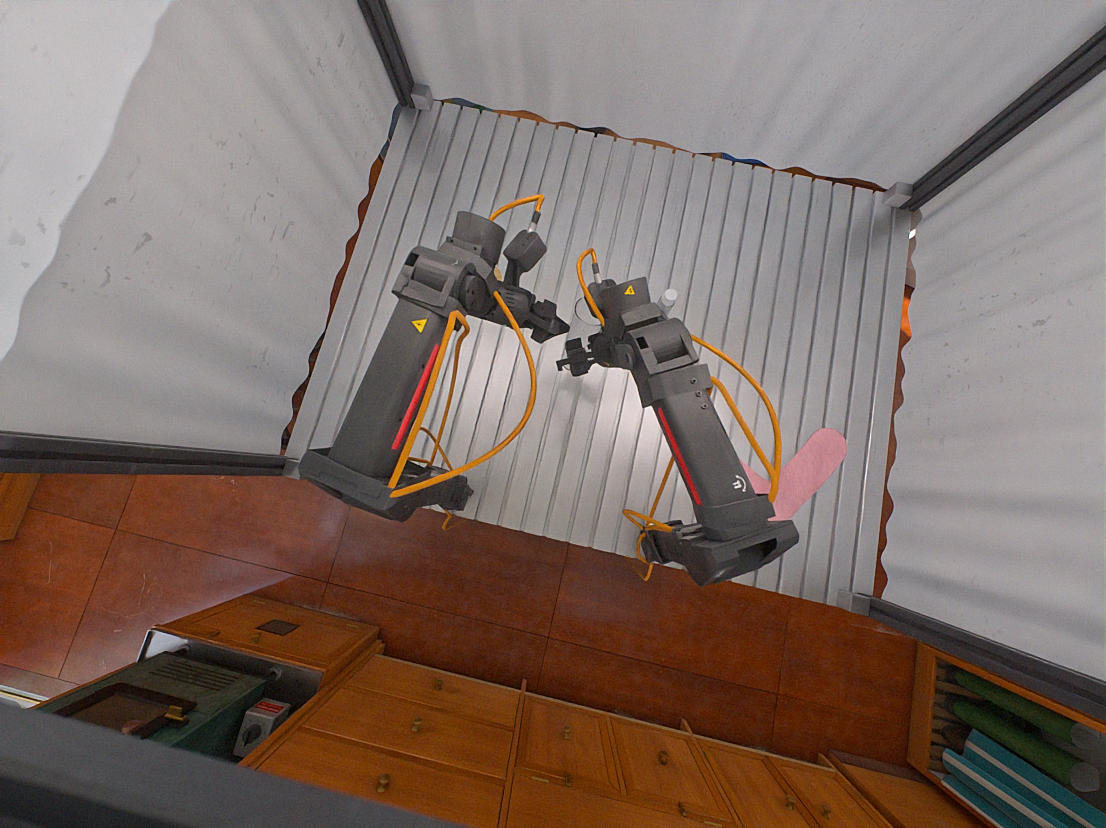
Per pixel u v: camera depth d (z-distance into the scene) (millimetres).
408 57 855
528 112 1105
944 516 680
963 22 596
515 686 1538
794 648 1561
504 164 908
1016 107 666
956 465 670
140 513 1636
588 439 818
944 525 671
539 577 1601
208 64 515
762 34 668
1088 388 517
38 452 404
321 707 1126
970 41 618
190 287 558
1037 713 1206
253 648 1221
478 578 1600
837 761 1456
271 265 674
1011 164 694
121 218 459
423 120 921
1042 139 654
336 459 348
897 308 851
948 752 1356
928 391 766
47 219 401
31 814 75
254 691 1090
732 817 1078
